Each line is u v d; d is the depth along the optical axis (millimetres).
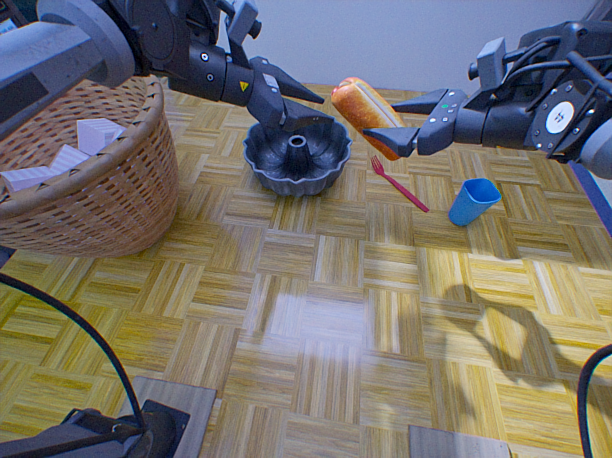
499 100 281
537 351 457
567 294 512
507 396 421
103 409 415
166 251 569
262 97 285
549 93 236
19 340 472
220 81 276
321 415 409
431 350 459
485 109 287
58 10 159
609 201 1000
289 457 382
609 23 214
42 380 437
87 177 313
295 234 591
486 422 403
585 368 209
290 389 428
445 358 452
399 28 764
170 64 227
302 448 387
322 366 446
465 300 506
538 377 435
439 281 528
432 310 496
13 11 1883
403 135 321
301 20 783
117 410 414
